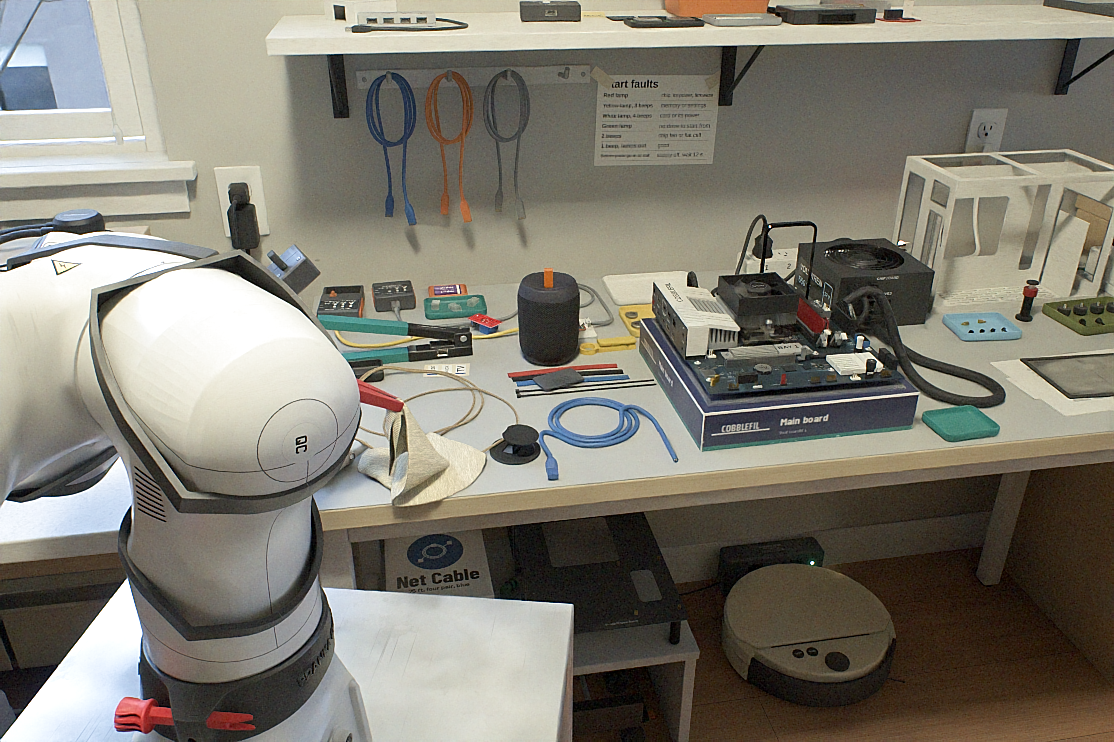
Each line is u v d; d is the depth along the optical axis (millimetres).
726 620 1795
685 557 1980
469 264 1593
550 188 1557
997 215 1739
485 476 1026
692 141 1564
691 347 1128
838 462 1065
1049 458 1170
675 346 1207
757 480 1055
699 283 1545
